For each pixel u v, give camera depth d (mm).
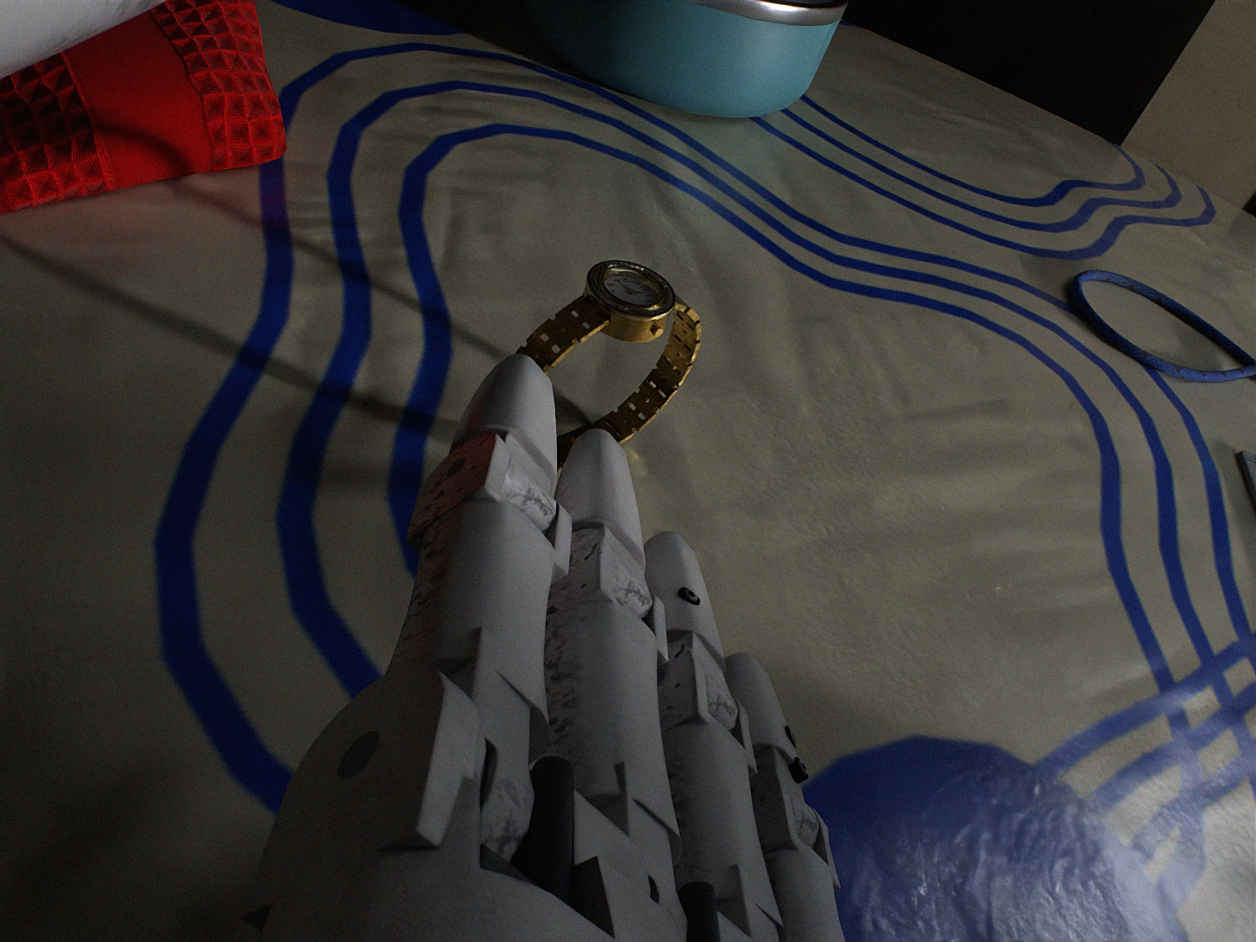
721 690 117
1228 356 443
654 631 108
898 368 334
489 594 77
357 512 218
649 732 89
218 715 173
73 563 186
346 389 245
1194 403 392
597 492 124
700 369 297
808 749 208
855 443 294
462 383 260
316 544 208
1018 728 230
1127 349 401
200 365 236
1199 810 227
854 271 377
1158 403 380
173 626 183
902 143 506
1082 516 304
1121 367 393
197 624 185
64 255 250
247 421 227
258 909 52
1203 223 595
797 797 119
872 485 281
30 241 249
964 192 481
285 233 285
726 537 248
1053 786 219
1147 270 490
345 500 219
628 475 139
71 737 161
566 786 63
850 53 604
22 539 185
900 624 244
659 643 107
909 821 201
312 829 54
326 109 348
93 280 246
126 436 213
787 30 403
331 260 282
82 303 239
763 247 368
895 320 358
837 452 288
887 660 233
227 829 159
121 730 165
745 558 244
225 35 289
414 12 441
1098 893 201
